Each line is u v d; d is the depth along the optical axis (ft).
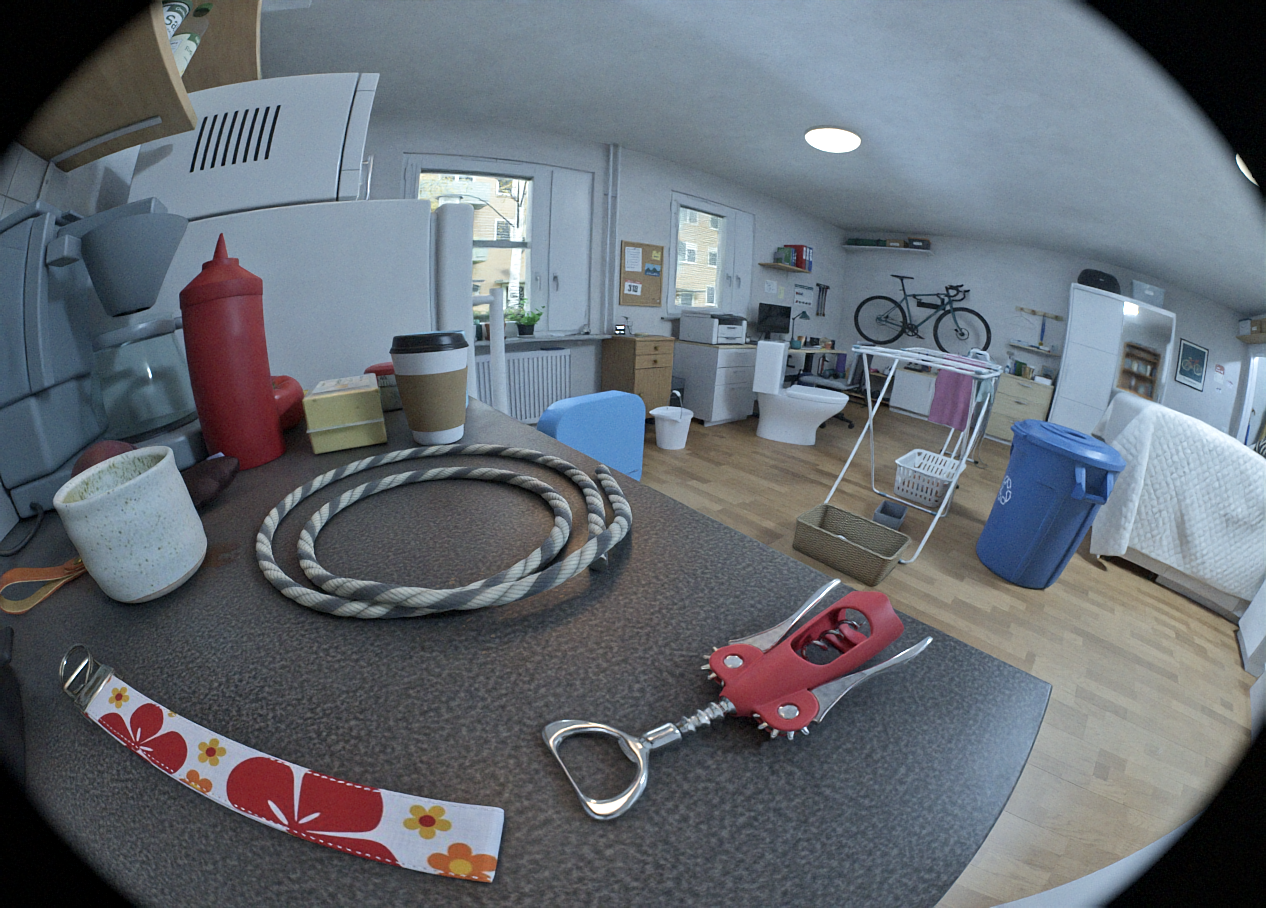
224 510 0.708
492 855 0.195
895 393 13.791
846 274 15.198
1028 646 3.087
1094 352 7.248
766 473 8.066
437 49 3.022
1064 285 8.239
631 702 0.393
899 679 0.390
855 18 1.836
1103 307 6.486
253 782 0.196
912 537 5.659
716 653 0.422
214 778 0.177
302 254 1.293
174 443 0.817
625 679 0.425
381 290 1.574
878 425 12.055
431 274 1.706
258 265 1.195
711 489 7.320
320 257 1.347
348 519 0.730
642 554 0.674
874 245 13.308
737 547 0.696
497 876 0.182
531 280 8.432
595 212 8.450
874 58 2.647
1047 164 3.432
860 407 14.438
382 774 0.267
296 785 0.214
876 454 9.367
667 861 0.207
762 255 12.052
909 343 14.071
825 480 7.783
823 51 2.848
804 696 0.350
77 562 0.366
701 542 0.711
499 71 4.009
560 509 0.757
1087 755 1.381
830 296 15.176
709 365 10.312
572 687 0.411
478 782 0.281
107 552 0.313
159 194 0.749
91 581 0.368
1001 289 10.319
